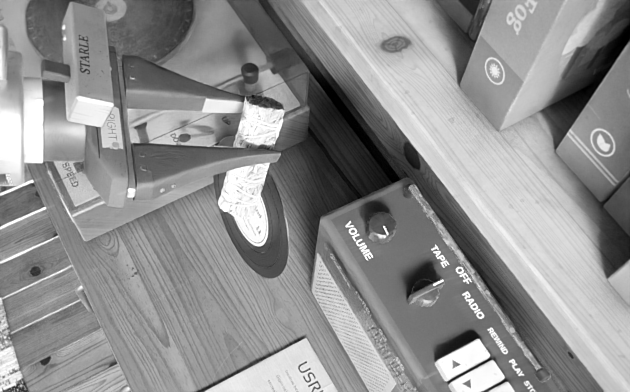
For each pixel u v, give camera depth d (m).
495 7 0.333
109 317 0.820
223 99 0.561
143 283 0.841
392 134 0.889
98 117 0.446
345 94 0.966
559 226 0.351
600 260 0.343
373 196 0.676
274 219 0.736
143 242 0.866
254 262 0.821
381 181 0.913
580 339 0.328
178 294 0.835
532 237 0.348
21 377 1.526
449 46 0.406
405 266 0.642
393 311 0.621
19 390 1.513
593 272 0.340
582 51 0.346
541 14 0.308
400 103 0.387
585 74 0.375
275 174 0.916
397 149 0.896
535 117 0.383
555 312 0.337
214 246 0.865
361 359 0.738
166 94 0.542
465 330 0.614
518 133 0.378
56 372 1.538
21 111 0.454
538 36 0.316
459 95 0.389
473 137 0.376
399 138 0.876
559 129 0.379
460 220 0.828
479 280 0.618
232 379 0.784
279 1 1.031
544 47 0.318
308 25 0.975
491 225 0.355
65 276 1.645
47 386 1.523
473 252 0.834
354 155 0.932
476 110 0.385
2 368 1.535
